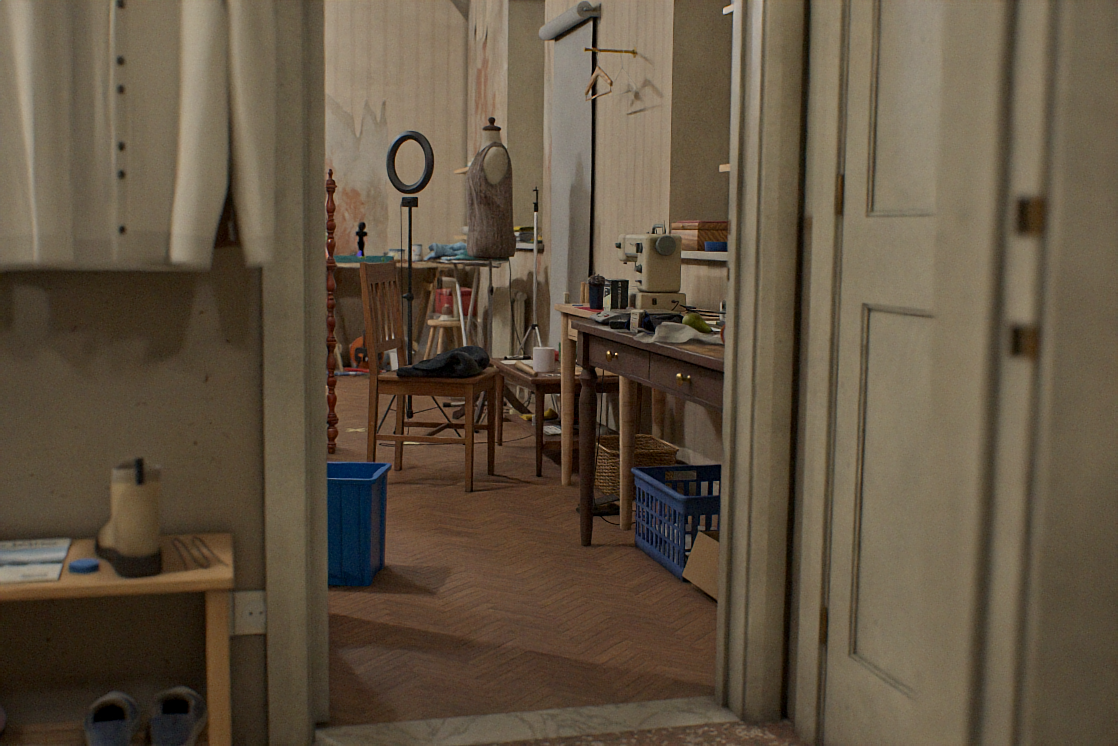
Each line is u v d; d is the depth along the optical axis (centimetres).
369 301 505.1
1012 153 102.7
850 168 241.8
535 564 396.6
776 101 255.8
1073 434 100.4
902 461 226.8
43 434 228.8
